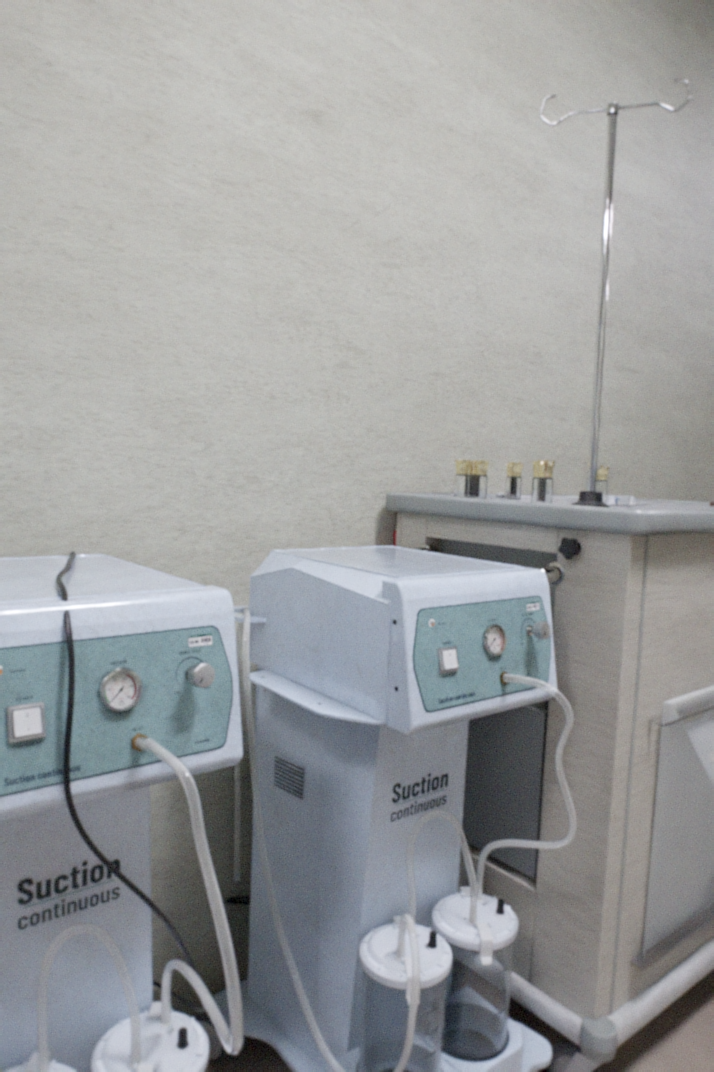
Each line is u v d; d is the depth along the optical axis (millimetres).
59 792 776
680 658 1404
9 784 745
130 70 1302
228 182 1440
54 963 942
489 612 1153
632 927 1384
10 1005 912
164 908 1490
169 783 1474
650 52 2288
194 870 1526
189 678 852
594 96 2130
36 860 910
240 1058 1439
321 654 1204
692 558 1399
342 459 1674
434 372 1827
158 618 861
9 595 823
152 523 1405
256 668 1579
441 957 1163
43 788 766
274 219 1511
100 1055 940
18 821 890
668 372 2506
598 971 1325
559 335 2121
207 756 884
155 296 1370
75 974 962
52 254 1250
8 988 908
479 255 1890
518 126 1940
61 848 929
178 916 1512
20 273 1221
